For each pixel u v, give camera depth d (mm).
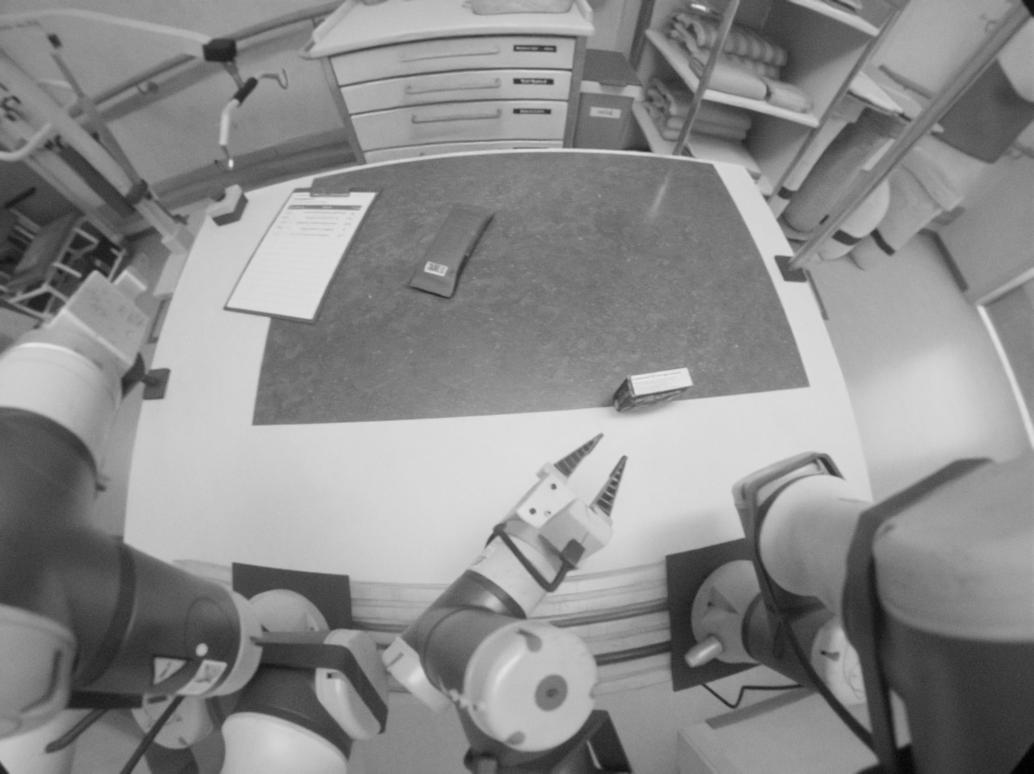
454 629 178
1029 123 696
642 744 822
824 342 536
